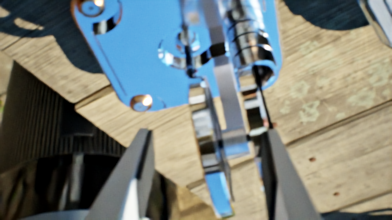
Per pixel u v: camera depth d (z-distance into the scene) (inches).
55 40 11.69
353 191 19.32
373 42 12.94
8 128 22.83
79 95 13.28
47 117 21.76
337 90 14.33
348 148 16.84
